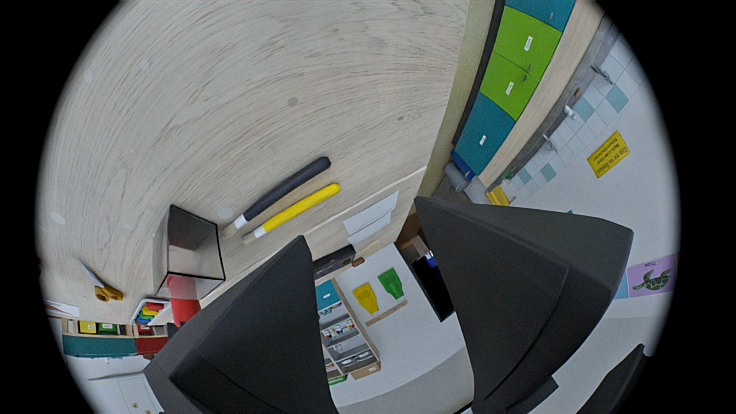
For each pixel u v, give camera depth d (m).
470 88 0.887
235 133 0.102
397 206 0.484
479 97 0.850
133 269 0.078
